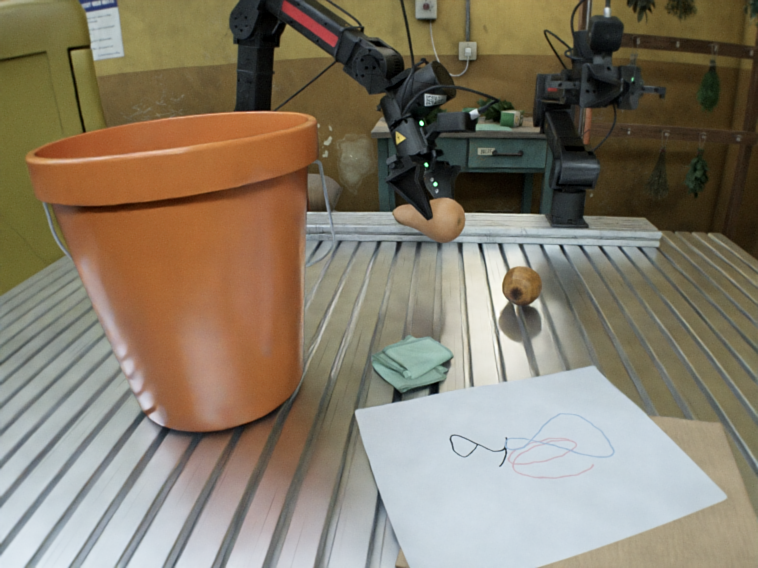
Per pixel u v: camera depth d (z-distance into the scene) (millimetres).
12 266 1176
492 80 2390
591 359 592
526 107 2434
